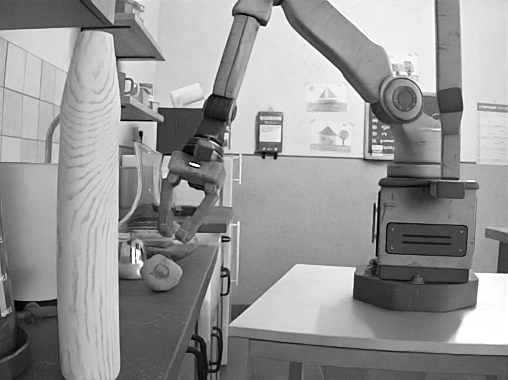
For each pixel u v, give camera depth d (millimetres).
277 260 3758
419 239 819
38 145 1617
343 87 3742
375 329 716
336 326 732
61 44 1792
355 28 874
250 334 719
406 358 664
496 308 814
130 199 2297
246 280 3758
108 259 412
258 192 3749
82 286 400
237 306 3742
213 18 3725
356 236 3761
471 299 834
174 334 577
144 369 465
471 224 800
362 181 3755
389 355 670
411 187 825
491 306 829
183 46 3726
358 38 875
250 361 735
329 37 870
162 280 768
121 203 2297
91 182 401
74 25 1235
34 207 617
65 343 404
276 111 3741
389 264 835
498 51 3751
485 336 667
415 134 871
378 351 675
